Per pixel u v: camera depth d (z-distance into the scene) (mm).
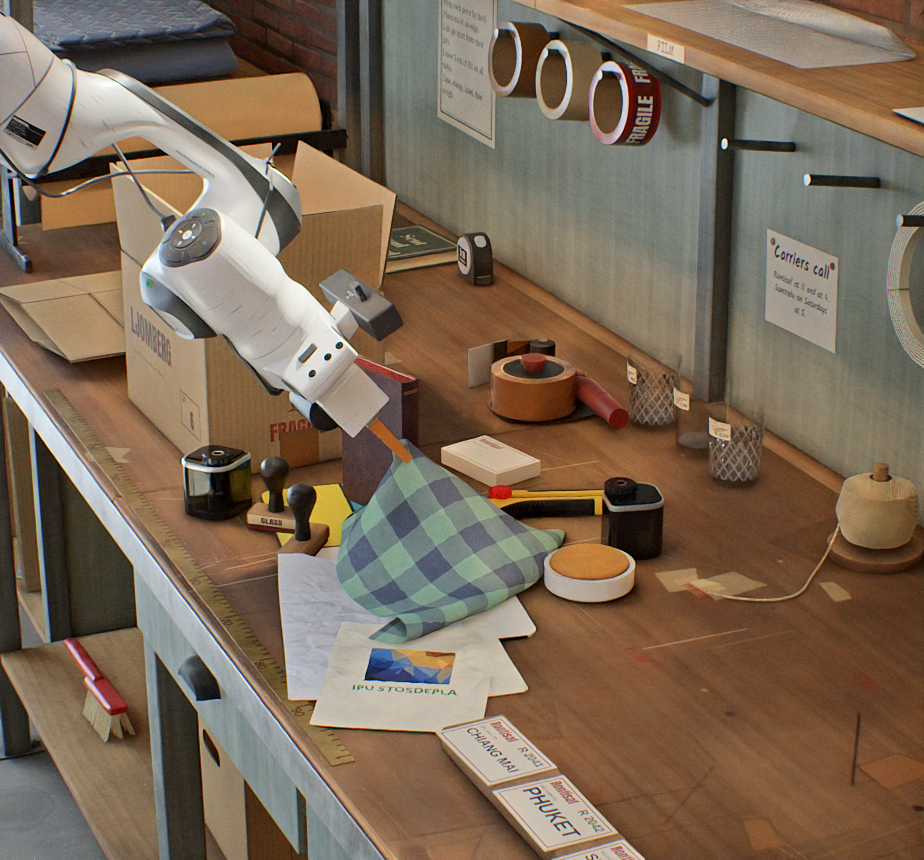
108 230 3399
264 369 2045
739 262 2590
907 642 2057
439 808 1777
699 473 2458
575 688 1976
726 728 1903
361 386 2068
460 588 2128
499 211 3203
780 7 2330
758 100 2493
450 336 2908
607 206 2884
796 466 2477
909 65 2044
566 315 2993
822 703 1944
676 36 2160
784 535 2294
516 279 3148
